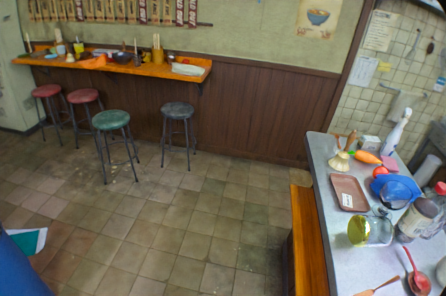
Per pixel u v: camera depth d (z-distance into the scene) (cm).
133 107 233.1
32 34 205.0
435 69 154.3
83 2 179.6
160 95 218.9
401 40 150.4
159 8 173.4
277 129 215.1
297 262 86.2
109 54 184.1
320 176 80.3
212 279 139.0
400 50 154.5
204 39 181.4
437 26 136.2
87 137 251.3
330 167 85.0
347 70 170.4
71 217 165.5
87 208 173.9
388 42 153.3
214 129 229.1
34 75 233.9
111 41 196.4
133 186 197.5
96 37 196.6
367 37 155.2
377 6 142.2
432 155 186.2
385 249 57.0
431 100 168.5
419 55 152.4
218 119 221.7
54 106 239.4
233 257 152.1
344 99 186.1
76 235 153.9
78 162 216.4
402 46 152.5
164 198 189.4
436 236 60.3
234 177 216.8
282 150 227.5
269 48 175.7
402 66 160.4
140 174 210.4
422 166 187.5
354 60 165.1
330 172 82.5
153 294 128.4
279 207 191.1
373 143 94.8
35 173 198.4
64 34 199.8
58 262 136.1
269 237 166.8
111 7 176.1
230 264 147.9
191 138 241.4
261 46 176.0
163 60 189.8
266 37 171.5
